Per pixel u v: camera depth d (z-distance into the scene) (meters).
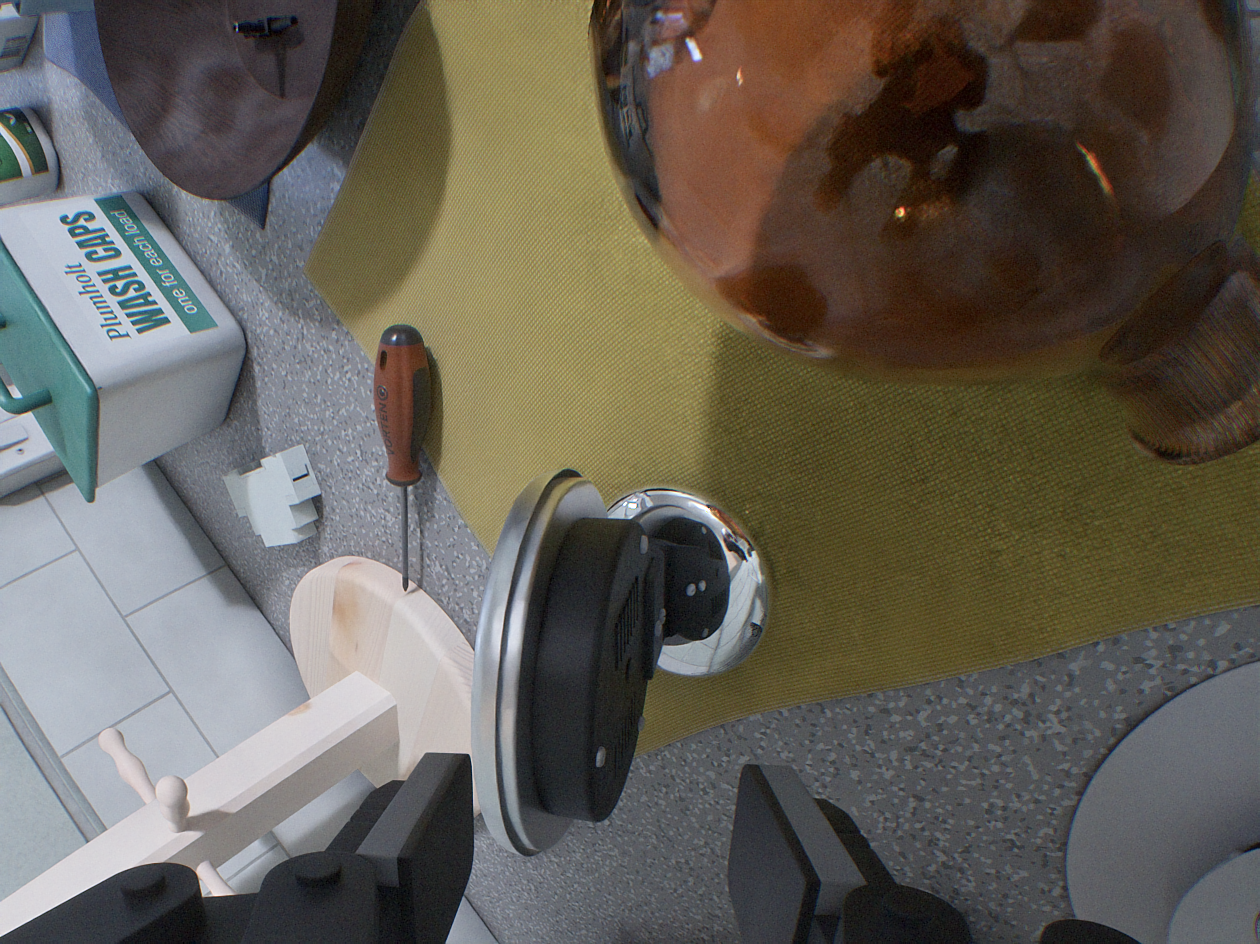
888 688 0.204
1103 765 0.152
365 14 0.163
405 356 0.262
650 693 0.294
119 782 0.492
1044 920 0.192
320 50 0.205
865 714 0.218
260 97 0.237
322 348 0.325
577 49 0.150
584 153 0.173
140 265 0.335
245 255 0.321
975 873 0.209
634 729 0.239
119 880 0.068
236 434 0.437
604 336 0.212
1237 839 0.120
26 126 0.369
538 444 0.263
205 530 0.565
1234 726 0.115
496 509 0.302
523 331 0.235
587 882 0.420
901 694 0.202
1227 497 0.097
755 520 0.211
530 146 0.184
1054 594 0.146
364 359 0.308
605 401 0.229
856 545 0.188
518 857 0.470
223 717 0.534
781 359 0.173
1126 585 0.128
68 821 0.478
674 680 0.279
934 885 0.226
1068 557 0.138
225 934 0.069
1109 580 0.131
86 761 0.487
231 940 0.068
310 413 0.365
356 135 0.227
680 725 0.290
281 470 0.389
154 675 0.521
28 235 0.307
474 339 0.254
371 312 0.284
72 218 0.321
